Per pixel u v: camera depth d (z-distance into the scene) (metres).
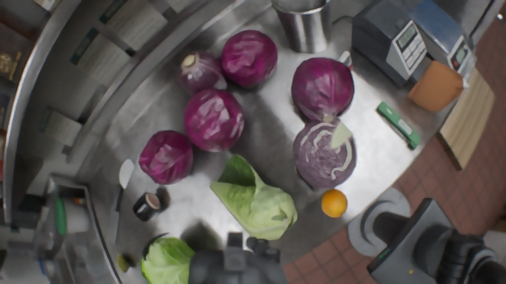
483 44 0.826
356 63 0.524
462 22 0.427
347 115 0.505
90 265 0.746
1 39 0.096
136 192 0.694
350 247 1.123
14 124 0.185
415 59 0.368
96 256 0.735
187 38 0.647
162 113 0.730
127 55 0.539
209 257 0.147
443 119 0.386
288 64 0.599
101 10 0.377
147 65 0.654
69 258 0.914
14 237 0.580
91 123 0.608
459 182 0.869
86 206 0.830
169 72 0.709
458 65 0.345
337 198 0.411
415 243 0.402
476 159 0.815
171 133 0.547
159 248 0.435
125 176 0.733
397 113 0.452
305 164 0.434
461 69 0.367
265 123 0.580
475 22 0.339
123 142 0.786
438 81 0.299
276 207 0.407
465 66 0.359
